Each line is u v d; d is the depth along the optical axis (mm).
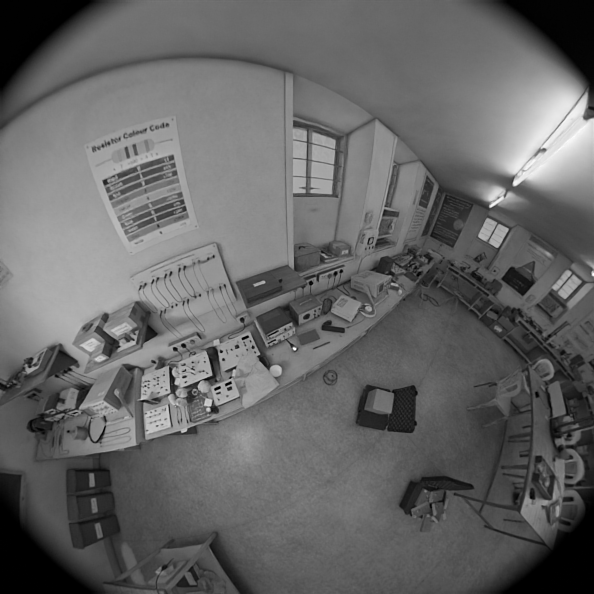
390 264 1631
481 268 1830
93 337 291
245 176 514
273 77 200
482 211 1373
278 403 1258
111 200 223
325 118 553
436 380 1245
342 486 594
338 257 1282
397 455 727
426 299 2467
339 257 1362
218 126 296
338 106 428
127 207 287
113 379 421
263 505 455
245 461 773
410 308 2276
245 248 768
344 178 1039
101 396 289
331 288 1568
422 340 1745
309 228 1261
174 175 341
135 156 193
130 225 334
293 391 1363
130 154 175
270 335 937
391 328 1964
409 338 1800
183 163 331
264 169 533
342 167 971
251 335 1023
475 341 1537
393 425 866
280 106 324
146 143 189
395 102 275
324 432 1025
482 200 1058
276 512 411
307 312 1107
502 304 1471
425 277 3154
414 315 2142
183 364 704
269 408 1211
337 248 1333
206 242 617
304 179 977
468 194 1217
